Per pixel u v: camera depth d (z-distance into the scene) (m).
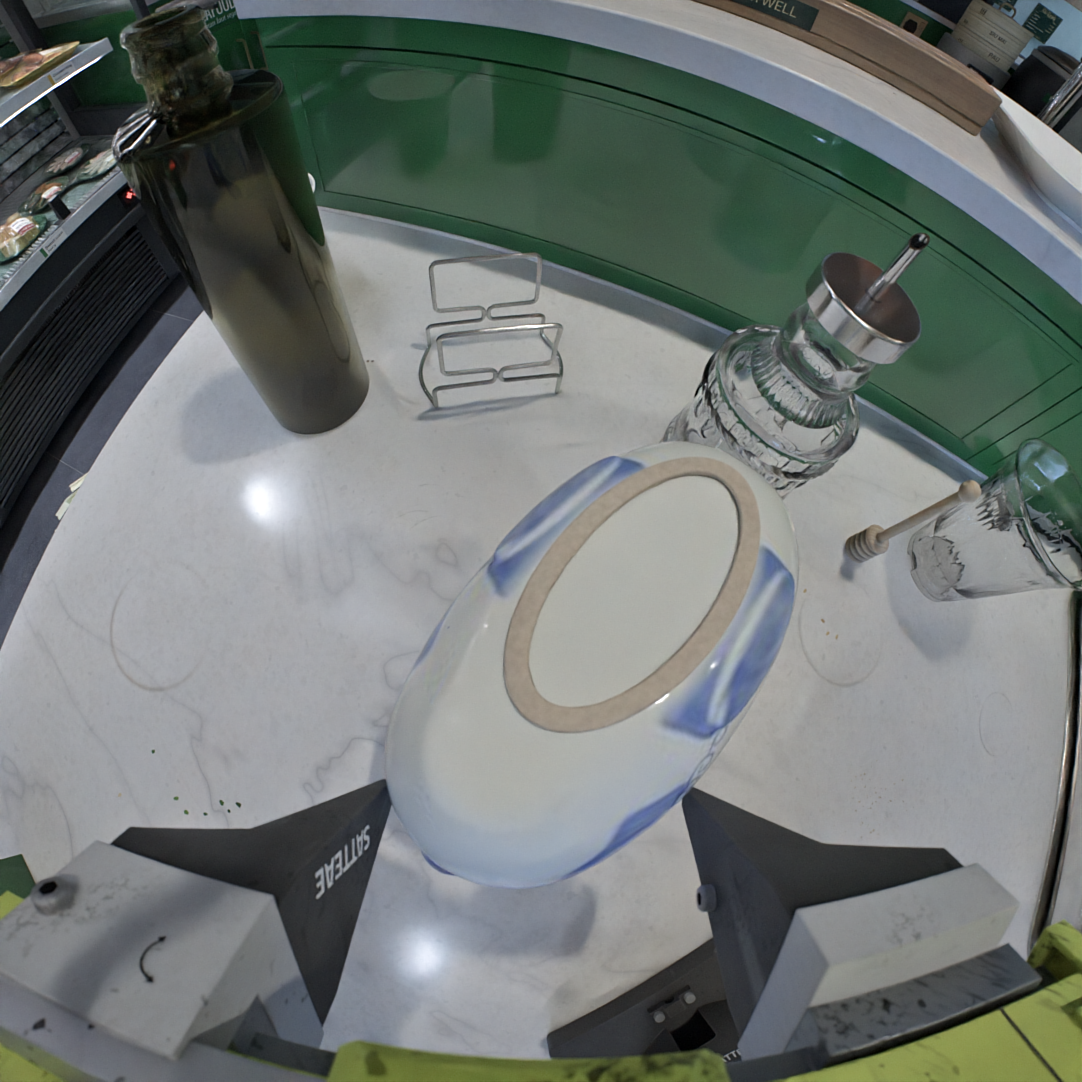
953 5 1.789
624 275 0.338
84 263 0.875
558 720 0.086
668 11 0.172
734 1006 0.065
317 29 0.202
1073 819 0.235
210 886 0.054
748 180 0.232
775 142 0.203
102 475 0.266
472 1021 0.193
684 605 0.098
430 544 0.275
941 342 0.262
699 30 0.163
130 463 0.271
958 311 0.235
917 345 0.275
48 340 0.907
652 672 0.092
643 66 0.191
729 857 0.081
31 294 0.777
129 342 1.229
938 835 0.243
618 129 0.232
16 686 0.214
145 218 1.003
